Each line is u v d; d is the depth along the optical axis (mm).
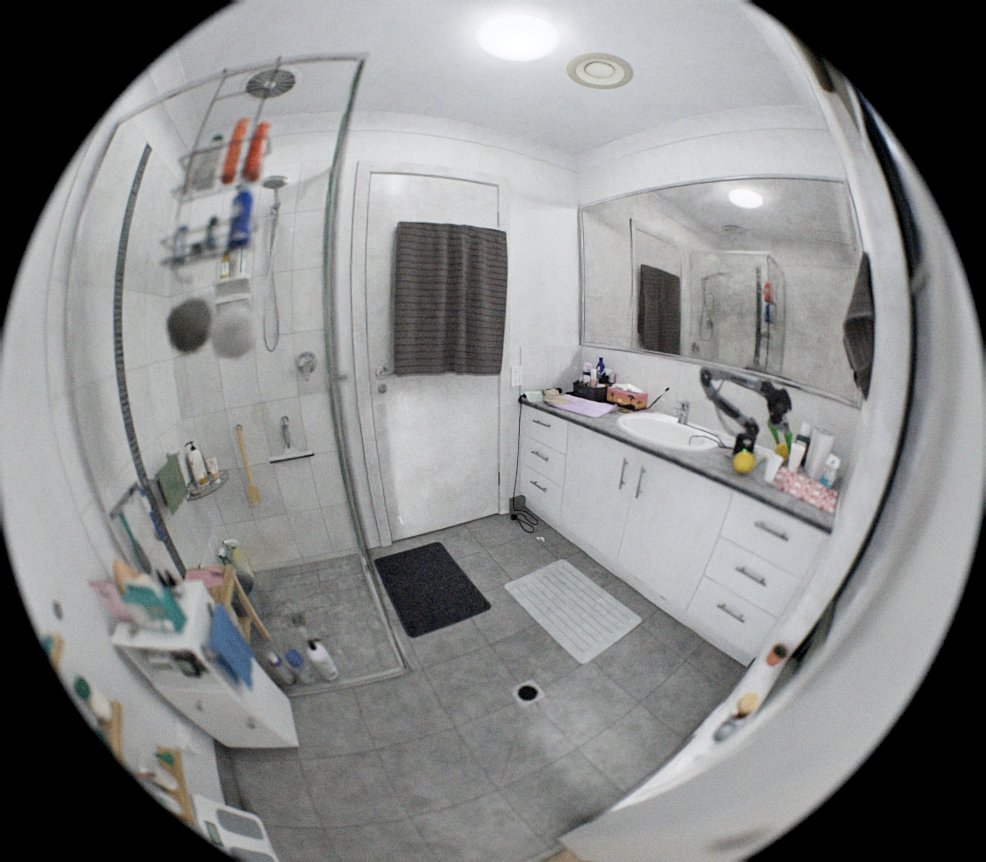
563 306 1991
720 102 617
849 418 720
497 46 555
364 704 846
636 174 1374
